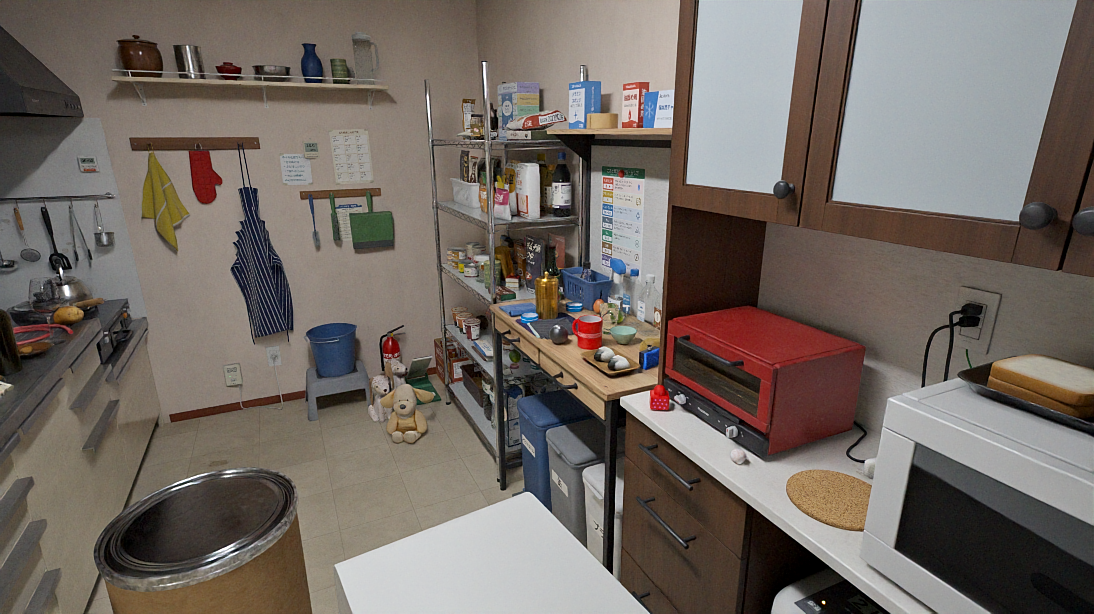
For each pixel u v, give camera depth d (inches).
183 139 114.66
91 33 105.36
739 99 46.32
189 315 123.90
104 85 107.98
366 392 131.48
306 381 132.37
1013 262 30.45
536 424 89.56
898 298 49.30
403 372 134.67
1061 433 29.50
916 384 48.93
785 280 59.99
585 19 89.67
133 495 102.68
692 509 52.48
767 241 61.48
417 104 131.78
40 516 65.76
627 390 61.76
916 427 32.21
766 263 62.02
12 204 107.05
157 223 115.04
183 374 126.53
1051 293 39.69
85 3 104.00
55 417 73.14
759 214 45.58
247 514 56.31
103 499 85.45
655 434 56.35
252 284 125.63
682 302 59.32
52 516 68.62
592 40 88.64
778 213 43.85
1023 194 29.94
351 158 128.94
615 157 85.47
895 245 48.92
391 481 105.42
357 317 139.12
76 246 112.54
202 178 117.26
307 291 132.65
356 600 34.64
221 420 128.55
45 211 107.06
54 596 66.53
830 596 46.19
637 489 60.98
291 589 57.40
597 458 80.37
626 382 63.51
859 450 49.95
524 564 37.28
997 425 30.27
